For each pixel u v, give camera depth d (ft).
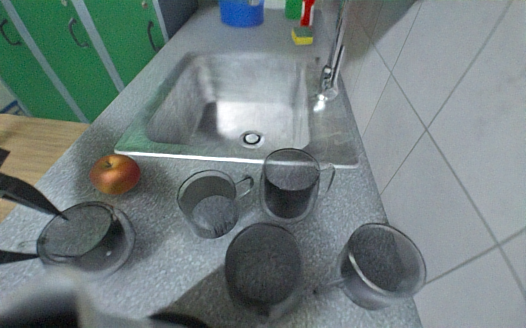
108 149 1.558
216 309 0.945
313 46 2.824
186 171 1.440
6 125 2.025
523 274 0.552
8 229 1.160
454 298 0.764
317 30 3.199
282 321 0.921
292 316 0.933
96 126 1.717
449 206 0.812
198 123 2.653
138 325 0.498
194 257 1.083
